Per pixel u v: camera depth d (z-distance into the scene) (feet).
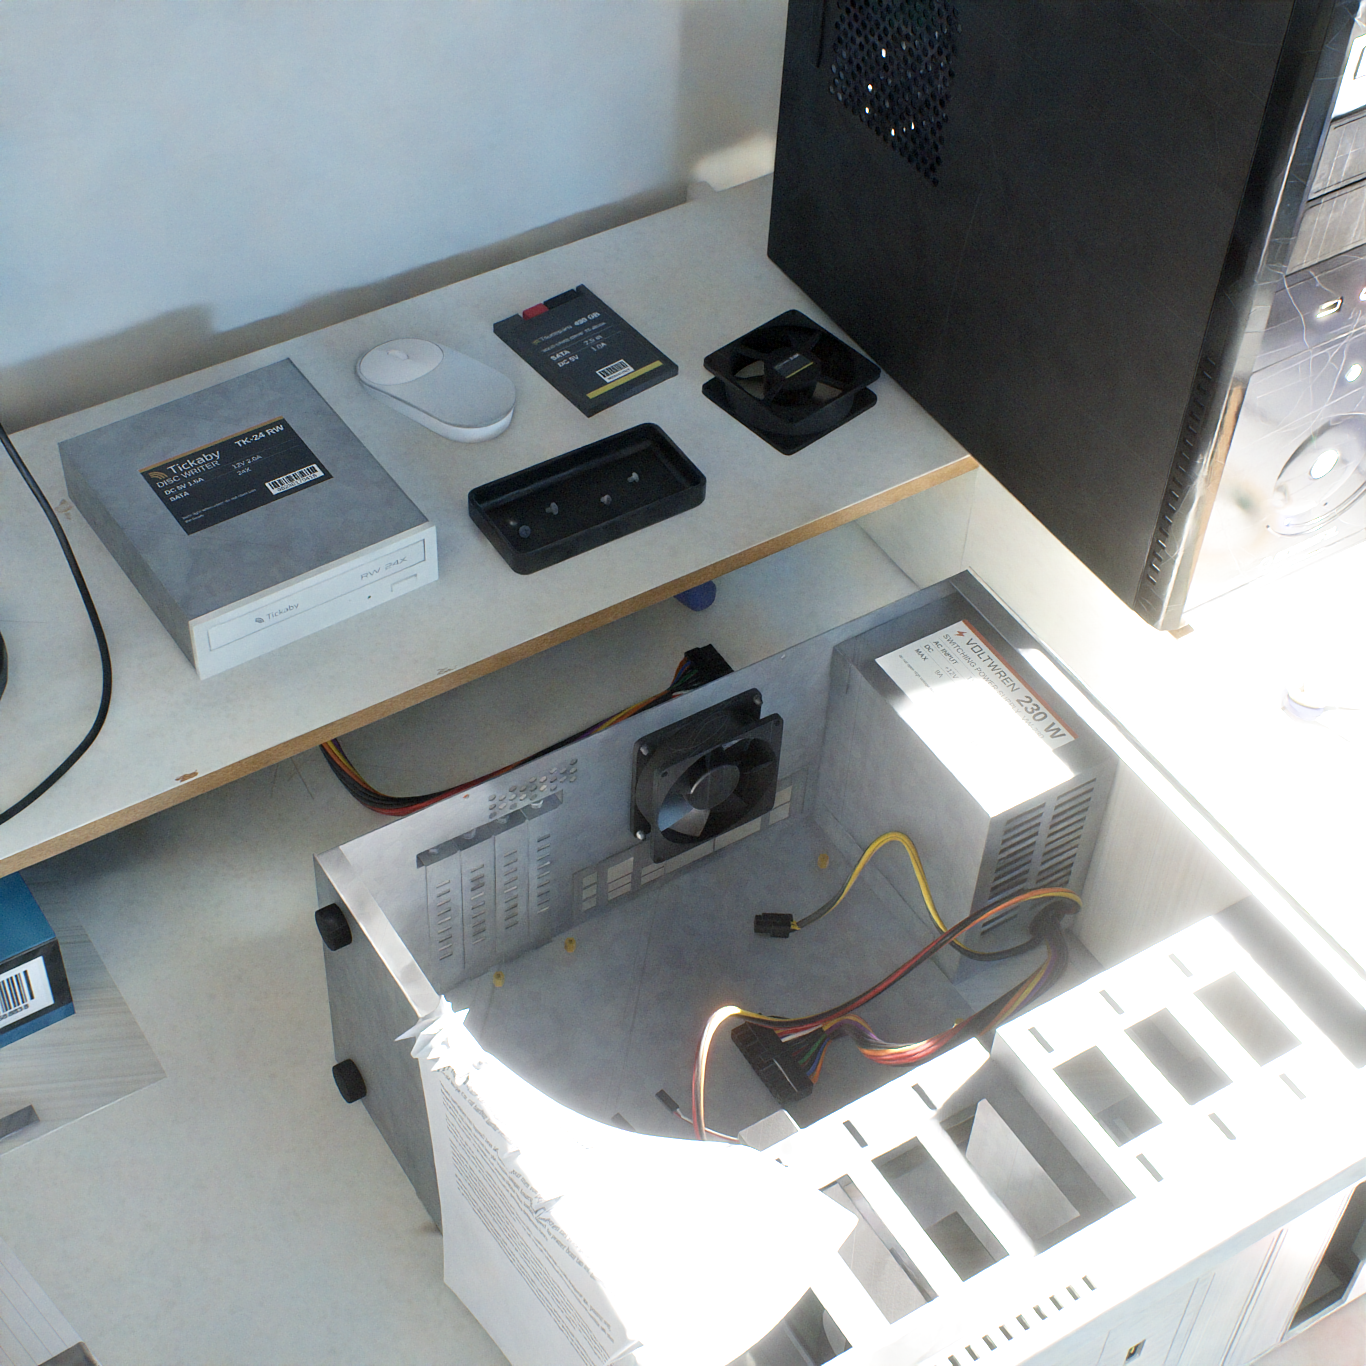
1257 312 3.798
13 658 4.226
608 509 4.537
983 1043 4.261
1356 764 4.836
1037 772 4.063
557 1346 3.561
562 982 4.309
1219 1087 4.228
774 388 4.689
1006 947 4.368
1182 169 3.795
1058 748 4.102
